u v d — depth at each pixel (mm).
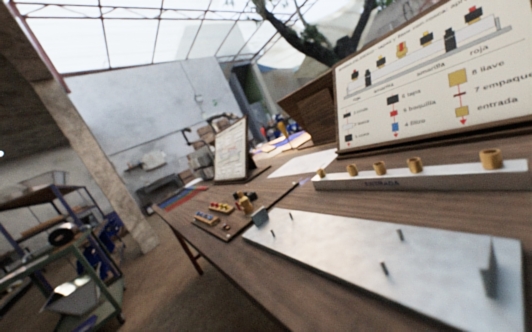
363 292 217
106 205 6205
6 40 1877
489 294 158
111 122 6502
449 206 279
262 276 313
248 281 317
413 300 181
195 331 1266
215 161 1324
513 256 179
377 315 193
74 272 3834
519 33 369
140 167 6840
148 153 7000
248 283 313
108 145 6393
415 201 319
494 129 395
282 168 911
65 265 4772
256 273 326
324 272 258
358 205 378
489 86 396
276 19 6772
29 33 3670
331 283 248
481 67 407
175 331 1339
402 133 519
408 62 518
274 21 6784
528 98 356
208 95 8581
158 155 7177
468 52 424
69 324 1794
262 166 1112
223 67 13742
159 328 1431
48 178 2784
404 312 186
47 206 5471
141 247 3002
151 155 7047
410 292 188
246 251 400
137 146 6854
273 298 265
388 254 237
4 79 2628
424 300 177
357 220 320
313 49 7304
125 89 6827
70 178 5796
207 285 1650
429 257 211
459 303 164
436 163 395
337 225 330
